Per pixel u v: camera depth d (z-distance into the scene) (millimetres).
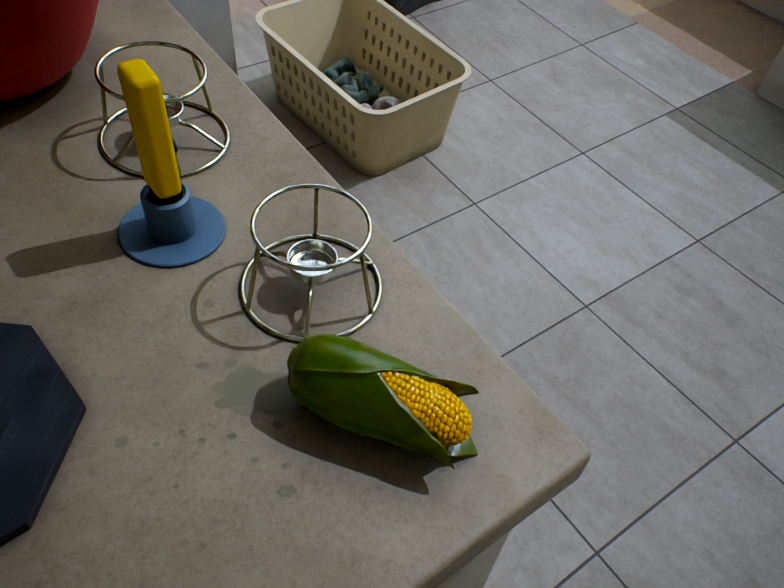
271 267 625
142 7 869
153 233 622
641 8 2887
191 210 621
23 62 668
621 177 2202
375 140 1974
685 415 1659
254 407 534
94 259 612
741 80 2604
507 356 1716
